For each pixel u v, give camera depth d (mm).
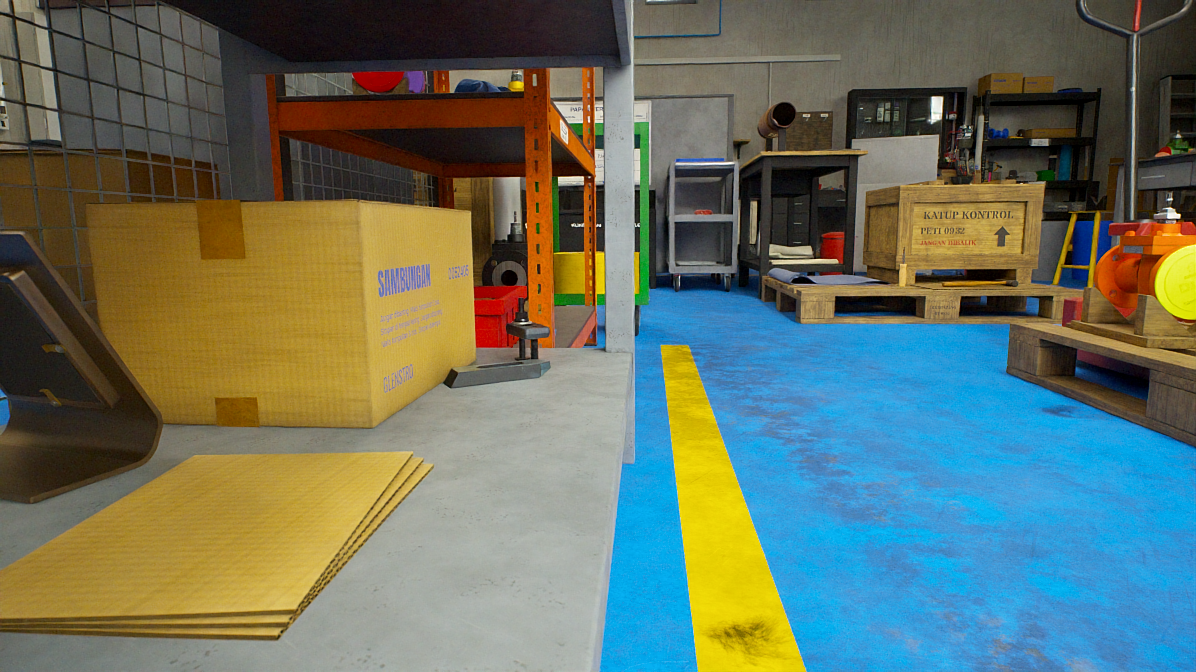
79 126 1578
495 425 709
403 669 313
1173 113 7070
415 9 821
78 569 385
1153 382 1330
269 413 705
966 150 7531
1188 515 938
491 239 2769
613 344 1131
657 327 2812
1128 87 2067
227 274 687
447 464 591
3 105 4069
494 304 1332
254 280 685
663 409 1517
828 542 865
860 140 5031
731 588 755
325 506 471
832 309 2869
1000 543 859
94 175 1104
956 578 774
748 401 1582
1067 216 7268
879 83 7482
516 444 645
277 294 685
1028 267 3151
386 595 378
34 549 436
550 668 313
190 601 352
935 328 2726
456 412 761
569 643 332
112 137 1577
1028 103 7404
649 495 1023
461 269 991
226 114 1113
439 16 848
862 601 727
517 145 1866
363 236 674
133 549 409
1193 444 1232
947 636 664
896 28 7388
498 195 2509
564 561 415
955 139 6831
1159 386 1314
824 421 1412
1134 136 2058
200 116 1557
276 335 691
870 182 5044
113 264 697
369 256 687
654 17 7522
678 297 4079
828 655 635
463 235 999
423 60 1075
